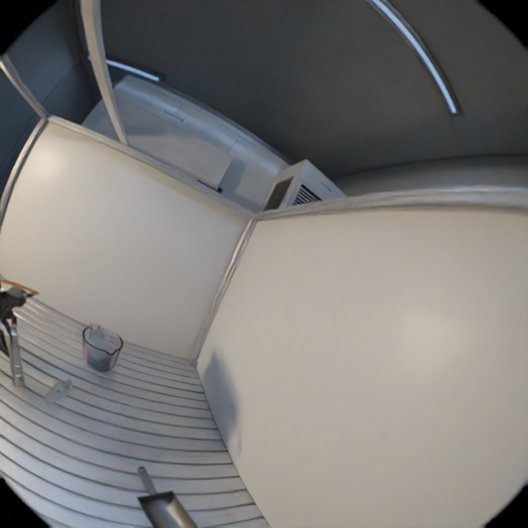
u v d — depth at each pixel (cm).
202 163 107.9
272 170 138.5
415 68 59.8
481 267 18.2
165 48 95.6
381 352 27.5
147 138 89.5
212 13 60.1
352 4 35.9
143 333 78.7
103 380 45.4
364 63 76.9
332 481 20.4
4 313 17.8
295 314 48.4
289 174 123.5
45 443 12.0
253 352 55.7
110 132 77.5
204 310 91.1
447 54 35.3
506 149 56.6
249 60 106.0
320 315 41.8
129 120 81.2
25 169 38.6
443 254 24.3
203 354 85.5
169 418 47.3
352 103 116.8
